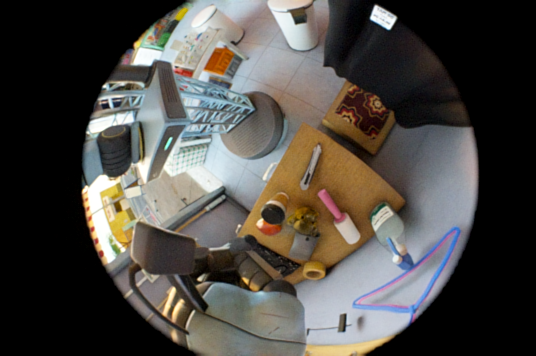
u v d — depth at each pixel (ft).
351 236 1.115
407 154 1.277
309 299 1.313
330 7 0.295
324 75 2.986
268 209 1.039
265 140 3.140
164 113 0.623
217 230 3.845
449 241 0.274
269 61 3.228
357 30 0.436
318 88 3.187
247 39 3.018
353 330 0.432
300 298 1.485
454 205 0.351
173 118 0.691
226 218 4.458
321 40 2.507
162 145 0.806
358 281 0.931
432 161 0.765
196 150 4.340
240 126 3.205
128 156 0.701
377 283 0.705
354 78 1.079
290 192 1.336
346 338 0.387
